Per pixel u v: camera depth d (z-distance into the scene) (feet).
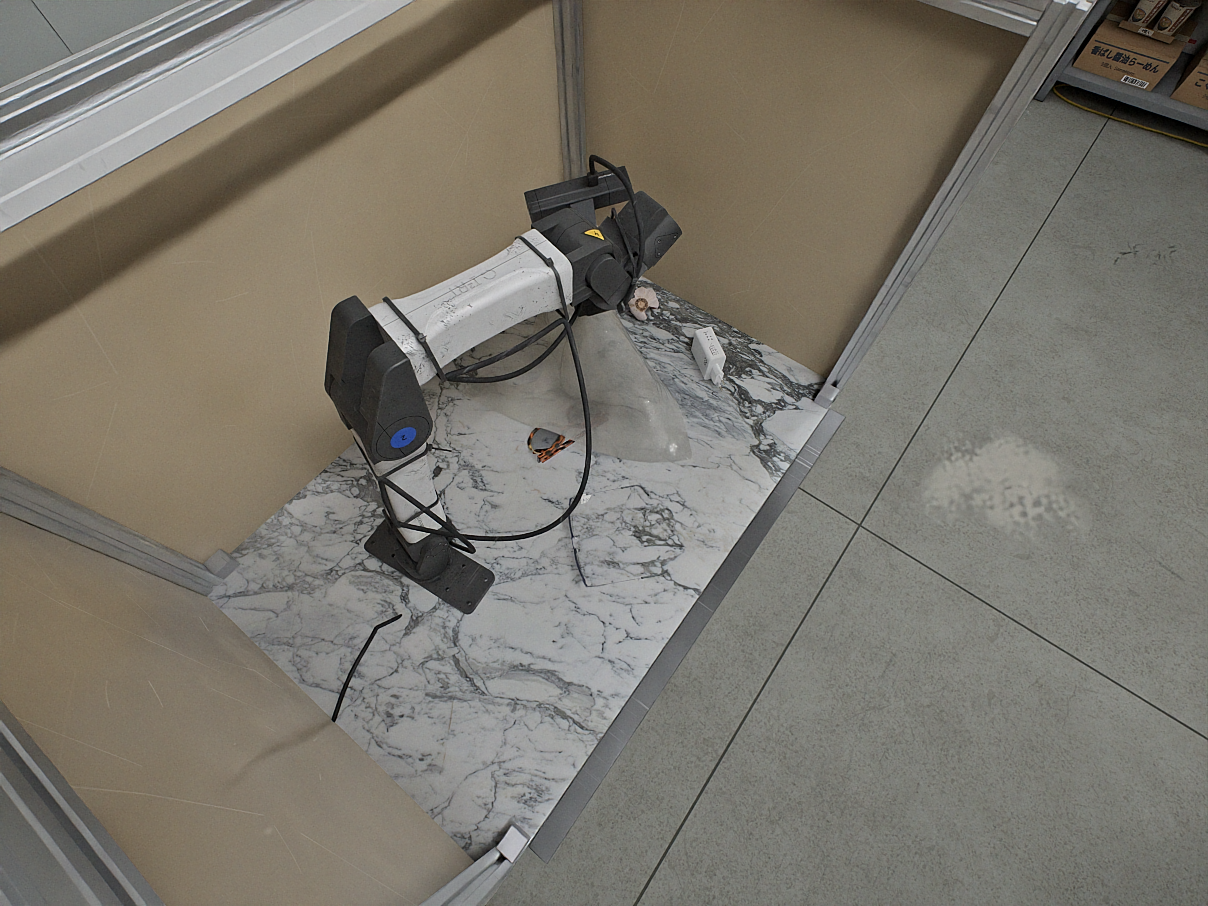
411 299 1.678
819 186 2.574
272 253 2.206
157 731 1.385
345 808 1.811
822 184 2.559
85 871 0.738
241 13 1.648
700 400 3.320
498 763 2.472
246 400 2.473
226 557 2.792
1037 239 7.262
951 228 7.353
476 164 2.793
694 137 2.786
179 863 1.051
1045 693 4.848
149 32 1.567
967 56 1.942
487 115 2.685
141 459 2.241
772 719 4.741
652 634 2.719
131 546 2.305
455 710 2.566
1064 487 5.709
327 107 2.076
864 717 4.753
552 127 3.089
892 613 5.139
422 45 2.240
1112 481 5.741
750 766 4.586
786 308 3.197
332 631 2.721
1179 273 6.998
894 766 4.594
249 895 1.117
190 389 2.243
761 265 3.089
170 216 1.866
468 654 2.675
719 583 2.841
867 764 4.598
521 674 2.636
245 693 2.035
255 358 2.396
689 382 3.377
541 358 2.142
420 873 1.811
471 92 2.543
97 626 1.641
